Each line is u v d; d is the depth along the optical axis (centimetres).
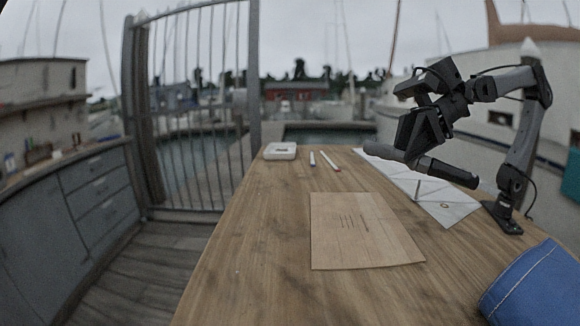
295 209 48.8
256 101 140.0
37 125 58.7
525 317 7.3
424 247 32.4
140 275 99.8
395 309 21.0
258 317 21.1
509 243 26.7
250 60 129.6
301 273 29.1
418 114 31.4
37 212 40.7
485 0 227.5
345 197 54.1
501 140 164.3
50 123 73.7
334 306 22.8
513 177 30.5
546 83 19.2
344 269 29.5
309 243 36.4
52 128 75.6
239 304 22.9
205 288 24.8
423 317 18.7
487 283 20.1
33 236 34.2
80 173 80.0
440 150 295.3
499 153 169.4
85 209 82.5
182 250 133.5
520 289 10.2
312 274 28.8
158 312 77.3
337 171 75.6
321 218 44.2
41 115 61.6
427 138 32.3
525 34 160.0
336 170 75.5
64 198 67.7
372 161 87.0
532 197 116.1
